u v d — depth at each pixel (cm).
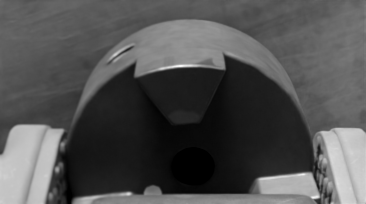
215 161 17.5
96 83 16.8
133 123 16.9
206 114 17.1
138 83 15.4
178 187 17.6
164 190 17.5
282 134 17.5
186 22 18.4
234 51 17.0
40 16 18.3
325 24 19.4
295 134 17.5
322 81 19.9
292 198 11.1
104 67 17.5
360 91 20.1
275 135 17.5
